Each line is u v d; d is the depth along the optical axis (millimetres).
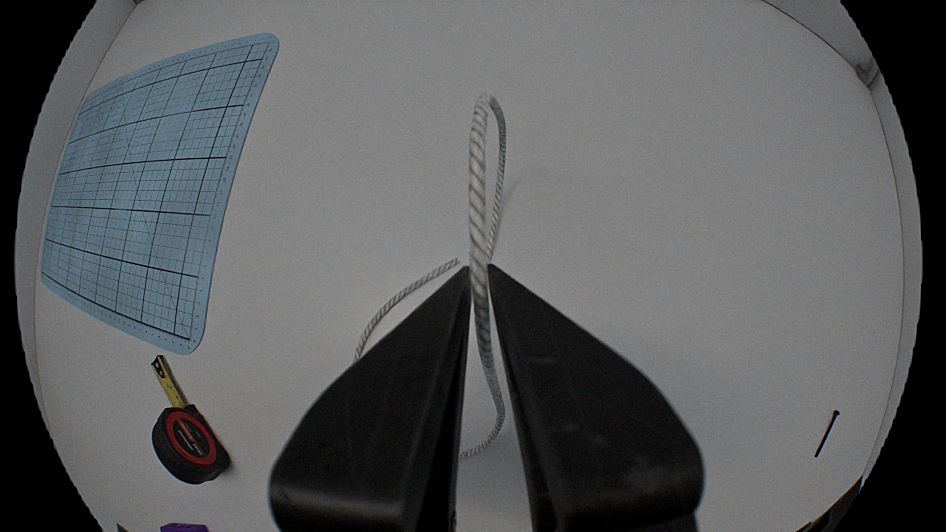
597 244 262
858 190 249
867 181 248
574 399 58
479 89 289
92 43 322
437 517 76
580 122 278
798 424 222
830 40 270
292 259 277
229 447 255
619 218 264
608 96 281
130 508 247
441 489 78
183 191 295
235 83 311
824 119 264
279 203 286
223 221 288
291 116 299
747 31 286
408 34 305
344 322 266
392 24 309
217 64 320
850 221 245
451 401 90
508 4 304
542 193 271
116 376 274
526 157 276
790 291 243
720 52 283
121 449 260
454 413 88
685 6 294
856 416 210
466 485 241
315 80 304
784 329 238
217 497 248
